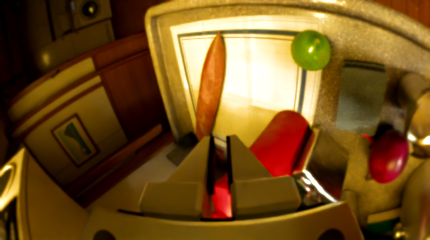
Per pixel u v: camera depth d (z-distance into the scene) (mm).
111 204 422
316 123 248
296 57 175
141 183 497
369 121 158
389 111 143
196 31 321
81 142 1226
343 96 176
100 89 1268
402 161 100
